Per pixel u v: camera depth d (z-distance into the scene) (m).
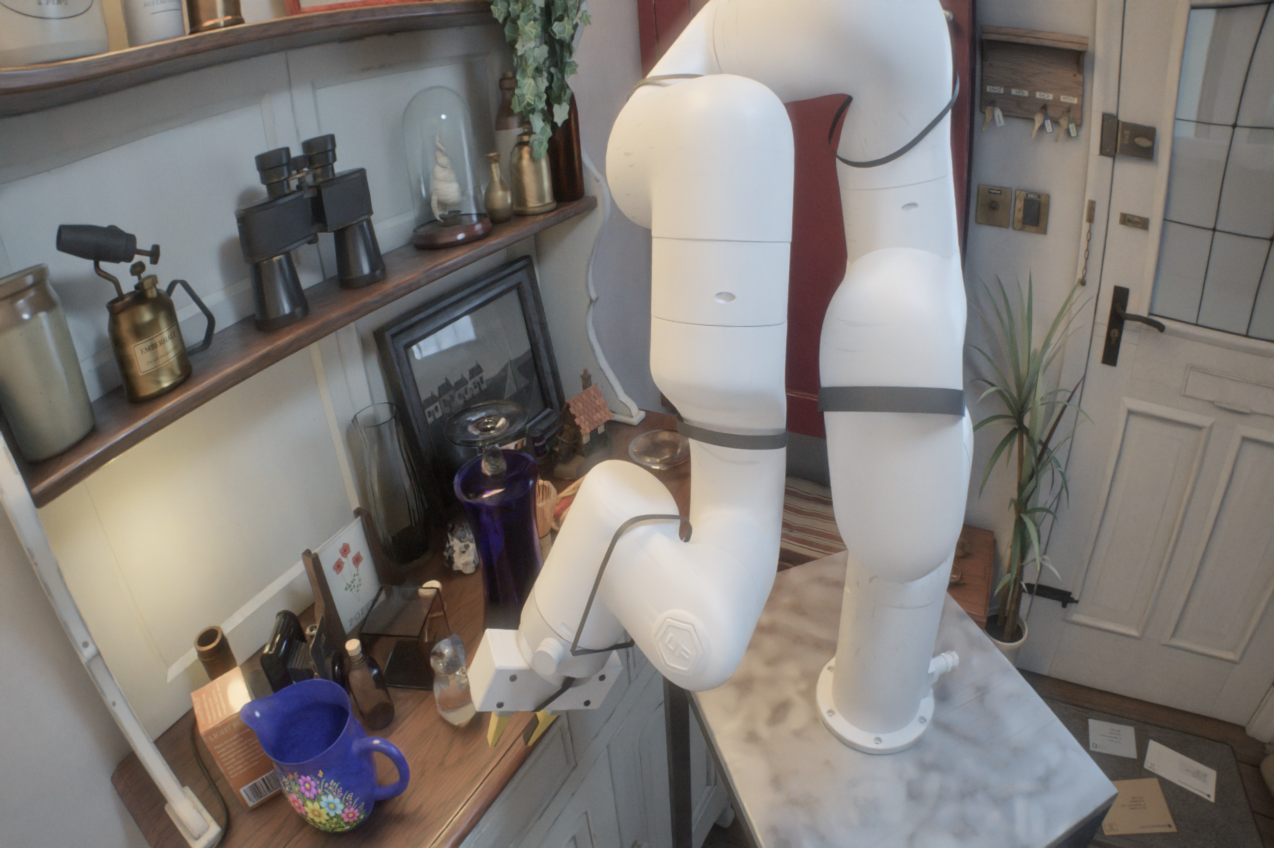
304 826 0.584
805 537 1.740
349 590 0.796
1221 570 1.388
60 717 0.579
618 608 0.431
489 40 0.981
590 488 0.439
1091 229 1.305
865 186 0.423
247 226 0.613
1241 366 1.204
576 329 1.207
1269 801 1.309
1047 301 1.446
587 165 1.060
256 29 0.536
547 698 0.517
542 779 0.737
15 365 0.415
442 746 0.670
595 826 0.894
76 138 0.496
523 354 1.158
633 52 1.411
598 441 1.116
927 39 0.349
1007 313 1.450
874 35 0.339
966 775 0.553
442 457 1.010
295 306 0.667
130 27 0.459
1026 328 1.324
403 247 0.901
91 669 0.504
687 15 1.341
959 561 1.647
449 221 0.886
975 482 1.731
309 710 0.600
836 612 0.757
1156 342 1.318
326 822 0.544
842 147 0.433
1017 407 1.417
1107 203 1.266
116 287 0.507
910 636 0.544
